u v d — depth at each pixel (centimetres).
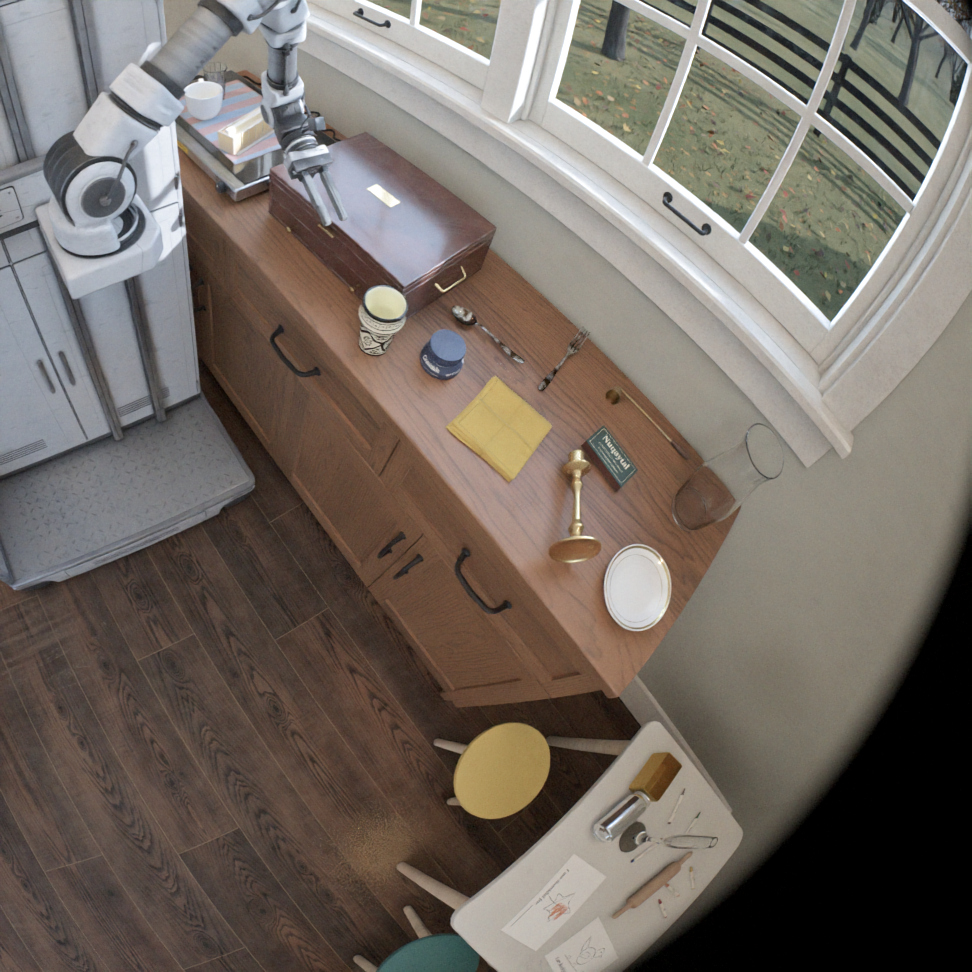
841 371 38.6
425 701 110.6
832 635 31.5
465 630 87.4
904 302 25.8
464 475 77.2
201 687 123.0
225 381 172.5
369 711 111.8
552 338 92.7
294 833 88.6
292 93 97.7
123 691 123.3
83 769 106.2
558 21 78.4
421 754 99.4
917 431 22.4
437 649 101.5
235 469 154.5
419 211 102.6
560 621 57.1
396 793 92.4
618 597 56.0
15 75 83.0
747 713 48.1
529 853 46.8
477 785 73.5
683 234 69.7
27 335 121.6
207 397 191.0
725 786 45.4
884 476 28.3
